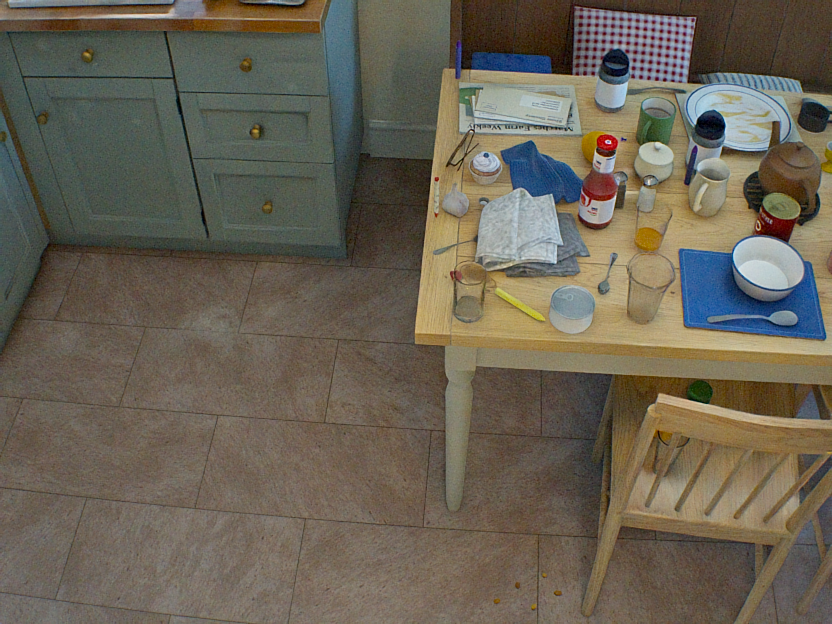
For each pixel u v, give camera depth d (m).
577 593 2.236
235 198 2.765
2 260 2.610
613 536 1.948
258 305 2.864
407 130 3.241
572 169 2.123
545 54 2.916
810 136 2.220
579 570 2.278
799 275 1.829
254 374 2.687
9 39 2.379
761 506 1.881
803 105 2.232
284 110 2.504
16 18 2.297
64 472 2.456
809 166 1.930
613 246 1.957
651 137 2.144
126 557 2.292
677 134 2.214
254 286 2.917
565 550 2.315
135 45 2.376
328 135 2.556
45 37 2.370
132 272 2.958
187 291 2.903
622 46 2.728
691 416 1.546
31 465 2.468
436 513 2.388
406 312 2.846
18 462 2.474
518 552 2.313
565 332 1.797
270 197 2.752
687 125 2.229
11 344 2.755
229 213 2.812
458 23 2.686
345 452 2.512
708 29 2.794
